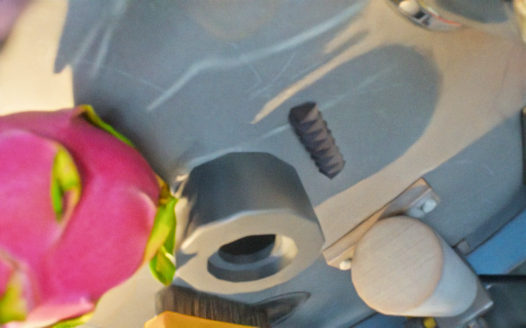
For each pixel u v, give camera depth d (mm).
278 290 259
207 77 115
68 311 67
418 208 195
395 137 162
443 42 126
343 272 266
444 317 268
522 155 221
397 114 150
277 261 155
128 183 84
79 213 65
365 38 118
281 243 146
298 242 135
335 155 140
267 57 115
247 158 140
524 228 305
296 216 121
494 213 288
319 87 130
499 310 331
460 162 196
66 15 86
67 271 61
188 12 97
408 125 158
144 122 122
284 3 102
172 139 130
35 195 55
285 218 120
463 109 160
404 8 103
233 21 103
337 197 185
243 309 263
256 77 120
